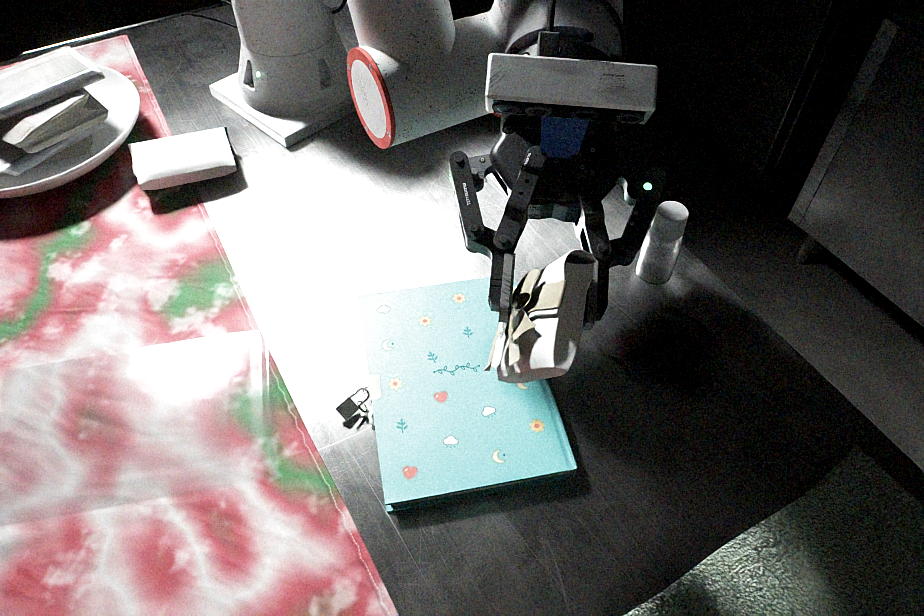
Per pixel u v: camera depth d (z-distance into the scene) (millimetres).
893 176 1525
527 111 363
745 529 507
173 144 745
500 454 529
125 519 504
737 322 639
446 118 526
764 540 499
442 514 513
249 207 736
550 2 362
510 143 417
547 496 523
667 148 2294
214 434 553
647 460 544
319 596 471
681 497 523
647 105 347
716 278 676
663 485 530
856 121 1555
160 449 543
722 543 499
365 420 565
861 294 1870
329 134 825
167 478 526
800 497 522
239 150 803
